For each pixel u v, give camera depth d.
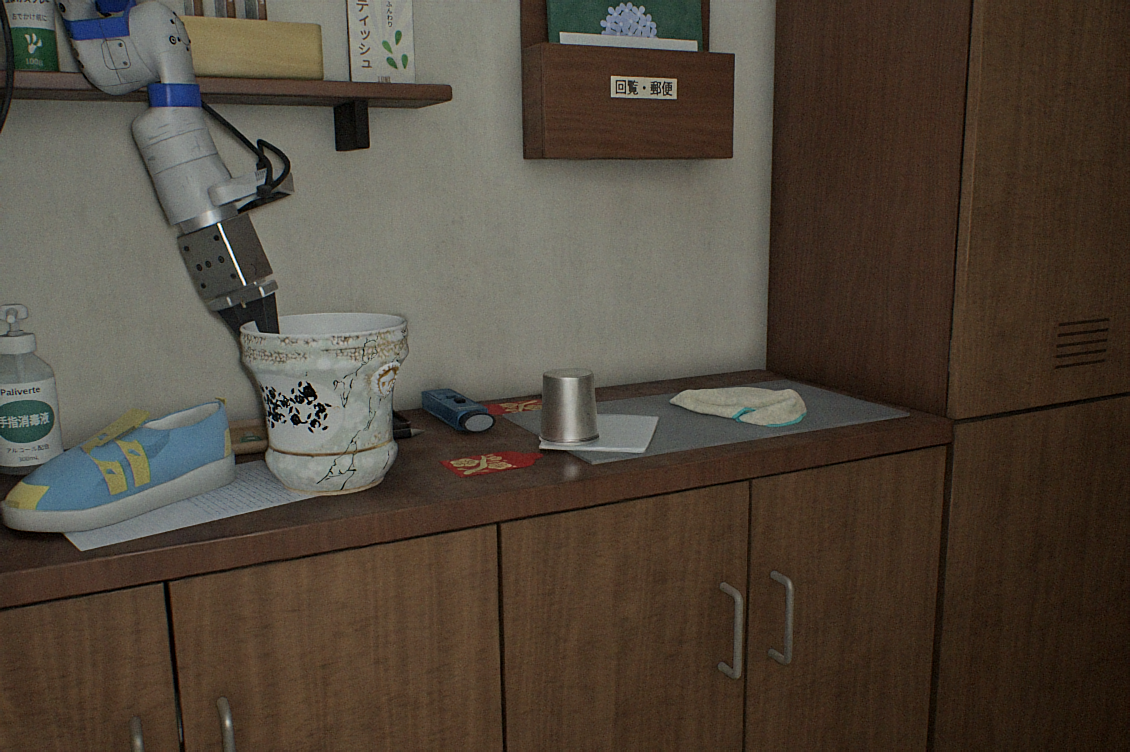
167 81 0.944
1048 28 1.248
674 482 1.094
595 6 1.365
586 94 1.334
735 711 1.206
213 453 1.012
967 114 1.231
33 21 1.023
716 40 1.500
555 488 1.027
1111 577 1.509
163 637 0.880
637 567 1.102
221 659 0.907
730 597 1.171
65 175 1.139
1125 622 1.547
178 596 0.880
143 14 0.932
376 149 1.296
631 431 1.200
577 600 1.073
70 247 1.154
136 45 0.932
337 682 0.963
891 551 1.281
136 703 0.879
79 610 0.844
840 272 1.463
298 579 0.927
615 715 1.124
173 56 0.944
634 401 1.388
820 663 1.258
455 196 1.356
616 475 1.060
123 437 0.945
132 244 1.183
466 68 1.332
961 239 1.258
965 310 1.267
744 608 1.184
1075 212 1.330
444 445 1.182
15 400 1.053
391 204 1.317
